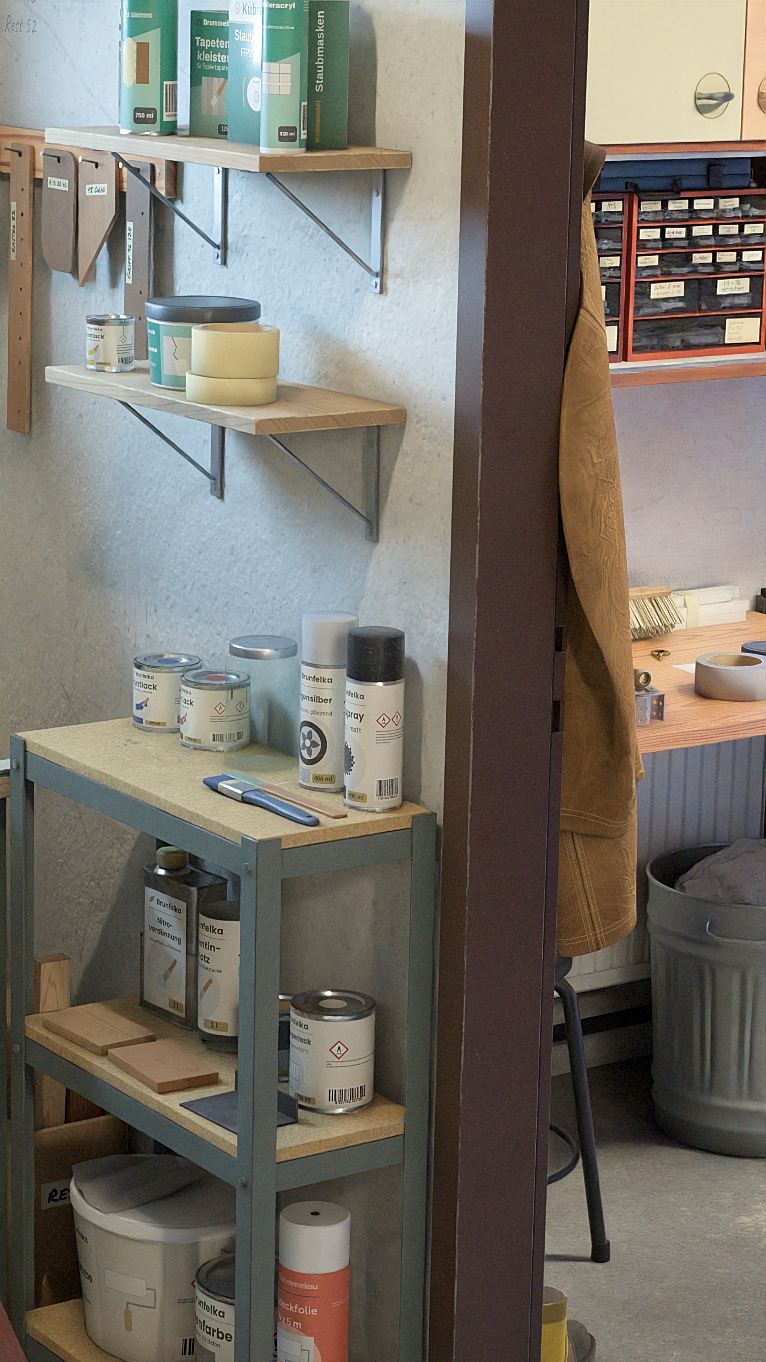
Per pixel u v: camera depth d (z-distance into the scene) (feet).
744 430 17.589
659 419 17.239
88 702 14.268
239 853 11.840
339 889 12.805
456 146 11.663
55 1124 14.074
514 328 11.671
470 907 12.073
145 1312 13.139
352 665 12.039
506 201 11.542
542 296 11.714
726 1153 16.625
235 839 11.855
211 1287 12.702
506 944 12.206
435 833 12.166
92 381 12.624
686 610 17.319
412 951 12.212
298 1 11.498
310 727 12.339
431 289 11.879
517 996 12.286
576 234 11.808
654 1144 16.754
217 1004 12.987
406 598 12.219
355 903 12.724
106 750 12.907
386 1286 12.839
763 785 17.562
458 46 11.590
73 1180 13.466
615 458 12.085
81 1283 13.462
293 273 12.599
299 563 12.785
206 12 12.268
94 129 12.643
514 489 11.811
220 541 13.241
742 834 17.524
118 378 12.638
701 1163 16.513
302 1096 12.443
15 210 14.142
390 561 12.278
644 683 15.362
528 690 12.029
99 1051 12.976
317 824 11.910
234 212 12.892
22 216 14.099
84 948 14.538
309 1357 12.397
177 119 12.448
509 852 12.128
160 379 12.376
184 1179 13.345
